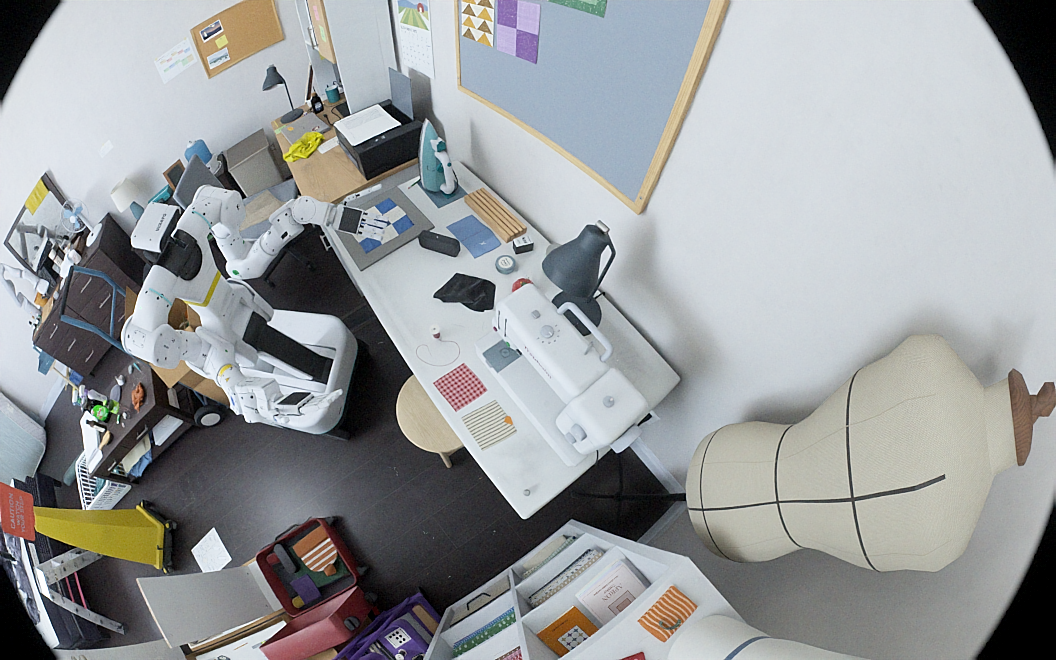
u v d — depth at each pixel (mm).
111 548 603
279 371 1386
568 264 688
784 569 528
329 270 1939
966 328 205
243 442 1445
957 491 109
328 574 1136
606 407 621
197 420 1301
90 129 660
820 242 433
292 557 1150
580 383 639
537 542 1374
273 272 1919
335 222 908
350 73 1116
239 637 925
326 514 1349
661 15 388
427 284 1056
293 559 1145
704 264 702
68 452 1037
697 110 491
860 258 373
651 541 1278
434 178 1162
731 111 438
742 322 690
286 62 1585
